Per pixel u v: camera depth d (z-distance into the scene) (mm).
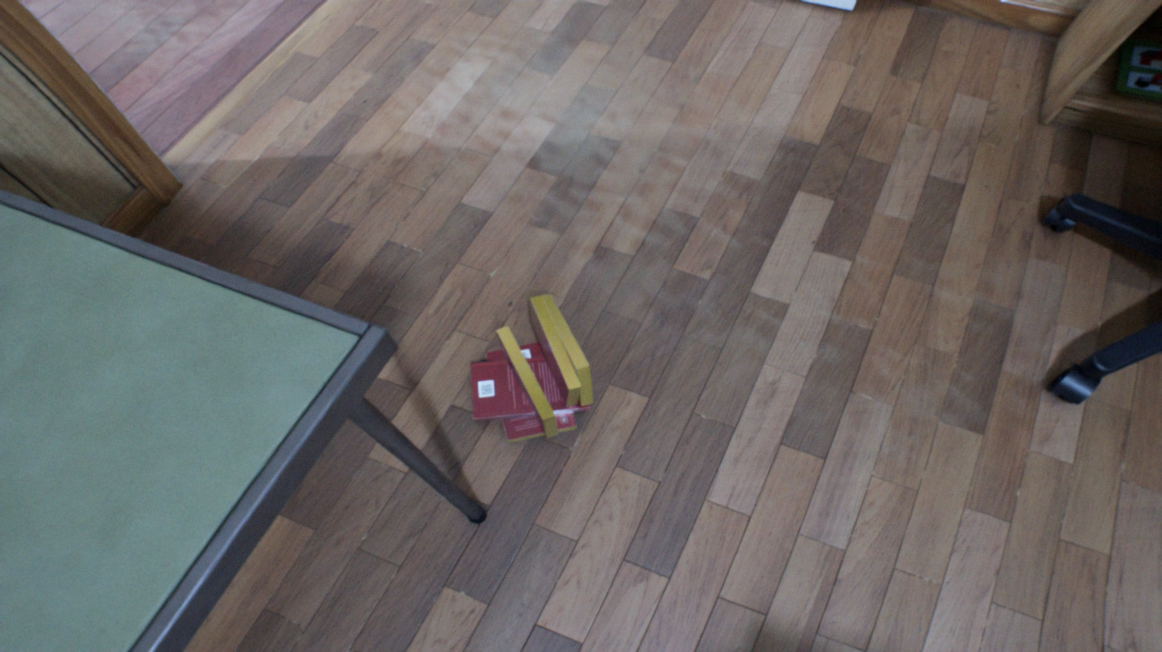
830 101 1532
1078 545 1065
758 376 1217
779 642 1009
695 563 1067
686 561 1069
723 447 1155
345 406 458
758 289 1302
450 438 1172
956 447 1147
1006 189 1407
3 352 460
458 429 1179
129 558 393
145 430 432
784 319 1270
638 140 1488
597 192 1422
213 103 1568
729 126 1502
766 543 1079
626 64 1600
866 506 1104
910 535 1080
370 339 461
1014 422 1165
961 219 1372
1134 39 1504
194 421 434
